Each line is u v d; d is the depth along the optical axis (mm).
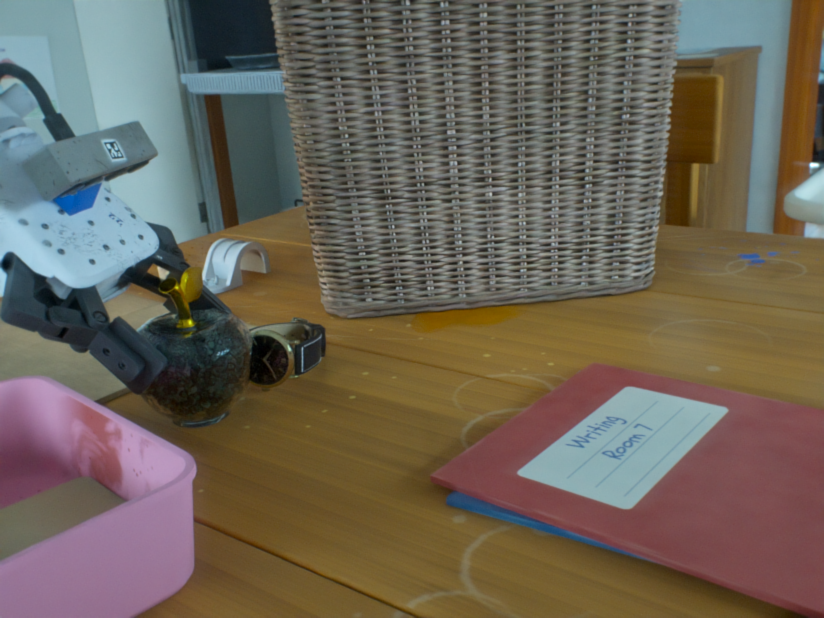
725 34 2660
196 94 2497
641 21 649
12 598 327
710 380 561
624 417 502
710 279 758
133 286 870
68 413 471
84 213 536
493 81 659
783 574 358
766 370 570
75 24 2382
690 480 432
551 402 529
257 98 3863
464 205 690
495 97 664
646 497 420
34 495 449
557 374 588
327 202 692
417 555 403
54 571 336
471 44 648
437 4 636
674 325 659
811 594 345
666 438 475
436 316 716
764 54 2612
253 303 788
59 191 482
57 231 511
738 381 557
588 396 533
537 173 687
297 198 4003
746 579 356
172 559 377
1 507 466
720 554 373
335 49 640
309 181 759
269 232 1054
